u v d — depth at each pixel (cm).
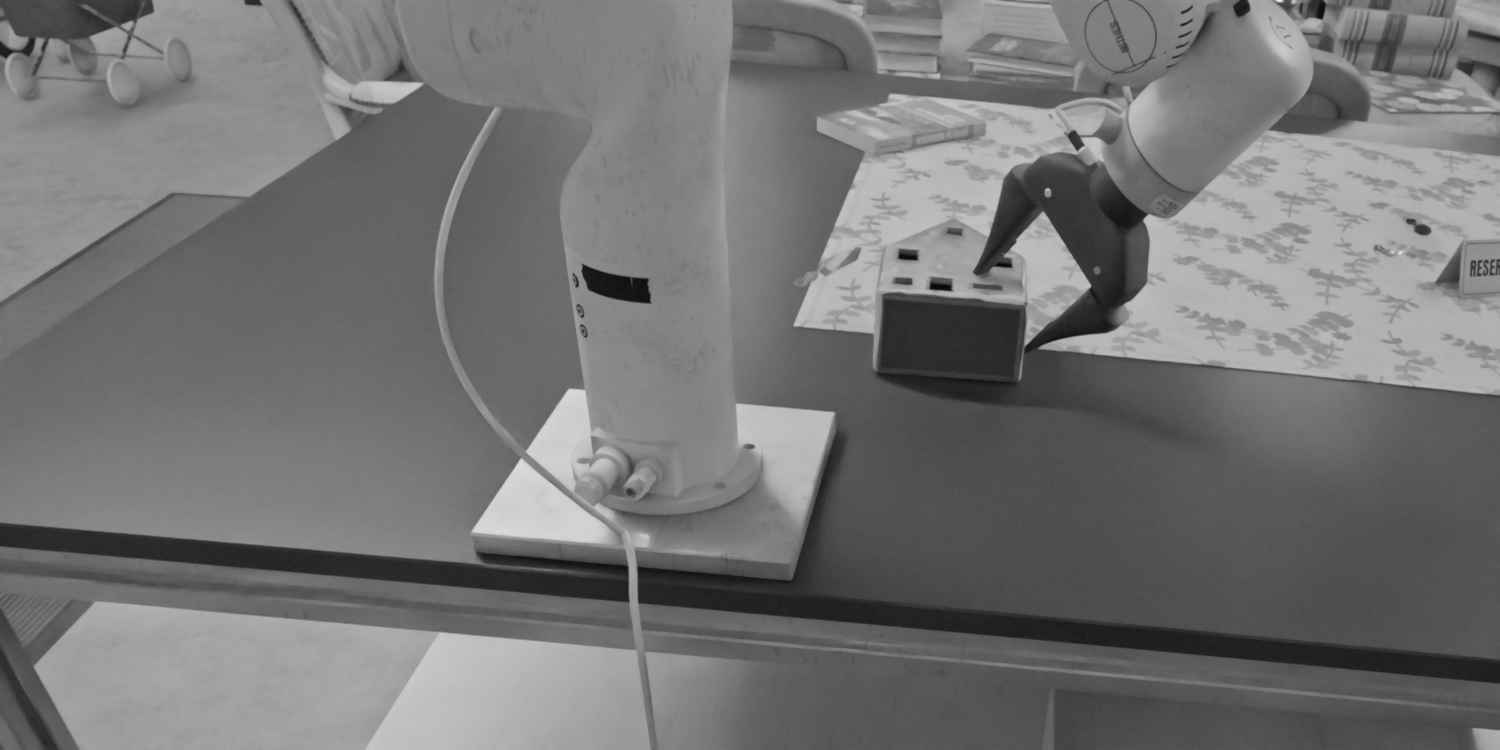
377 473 80.8
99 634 199.6
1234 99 73.9
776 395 93.1
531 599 76.5
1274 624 75.2
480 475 81.5
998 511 82.8
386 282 104.1
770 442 84.5
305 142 393.4
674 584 73.9
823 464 84.0
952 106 157.9
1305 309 114.1
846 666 78.7
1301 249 126.5
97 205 341.9
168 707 187.7
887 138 139.5
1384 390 102.1
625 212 65.2
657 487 76.2
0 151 372.0
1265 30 72.1
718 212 68.7
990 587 75.9
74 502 75.9
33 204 340.0
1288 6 231.5
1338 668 75.4
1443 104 222.6
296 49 212.0
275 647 200.4
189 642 199.8
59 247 317.9
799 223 121.5
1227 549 81.3
